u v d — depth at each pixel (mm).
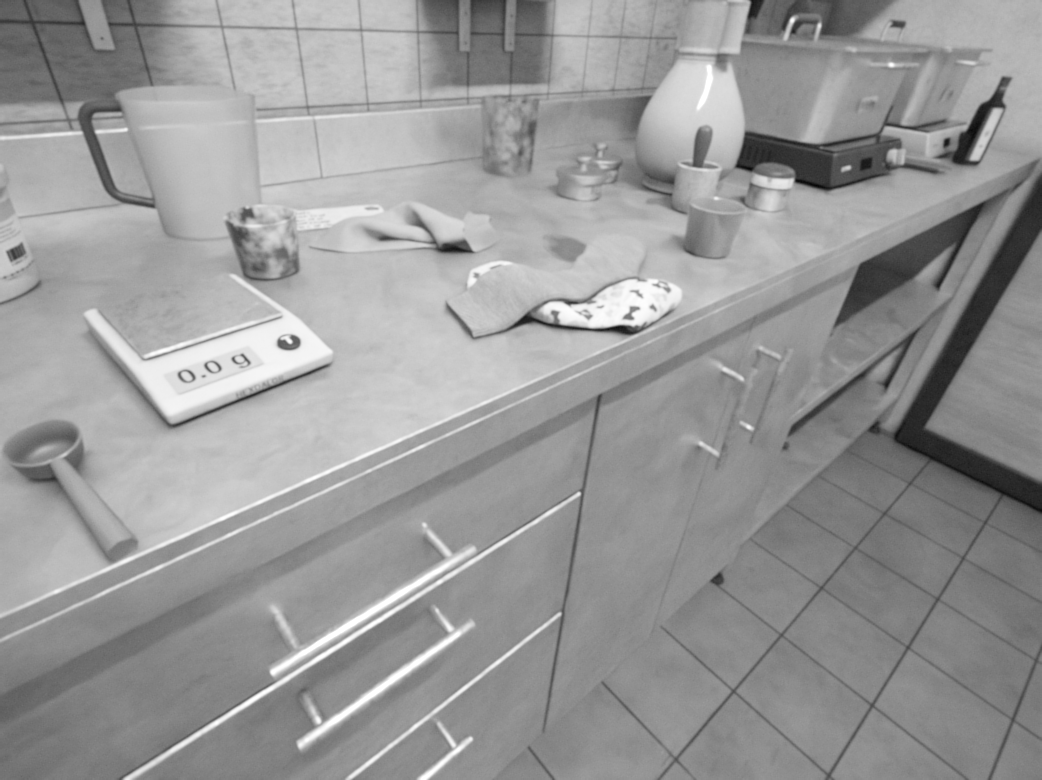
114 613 298
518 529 588
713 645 1243
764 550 1473
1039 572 1463
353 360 458
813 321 893
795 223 836
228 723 425
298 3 779
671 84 860
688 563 1075
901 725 1123
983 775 1055
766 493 1422
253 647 405
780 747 1076
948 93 1291
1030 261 1483
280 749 484
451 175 954
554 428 534
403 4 870
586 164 869
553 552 660
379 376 441
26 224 663
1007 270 1515
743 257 705
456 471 465
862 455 1822
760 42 995
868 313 1492
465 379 444
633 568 876
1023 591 1410
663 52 1287
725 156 873
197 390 385
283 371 416
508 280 524
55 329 472
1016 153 1443
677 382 666
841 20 1649
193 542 310
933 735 1110
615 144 1251
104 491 327
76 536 300
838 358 1282
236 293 481
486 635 645
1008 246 1497
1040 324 1510
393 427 390
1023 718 1148
